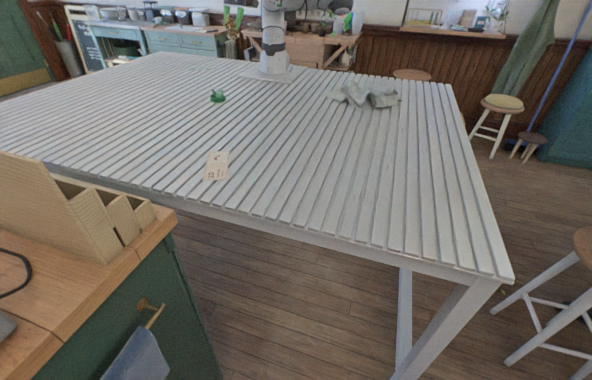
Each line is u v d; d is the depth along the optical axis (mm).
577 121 2274
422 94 1335
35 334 390
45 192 386
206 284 1509
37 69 3713
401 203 708
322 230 646
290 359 1231
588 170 2479
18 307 420
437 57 2659
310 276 1564
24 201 426
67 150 869
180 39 2911
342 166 840
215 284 1510
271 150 897
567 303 1401
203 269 1583
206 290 1482
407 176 802
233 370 1192
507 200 2128
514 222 1940
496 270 563
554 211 2039
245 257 1655
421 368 877
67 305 424
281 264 1622
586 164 2481
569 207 2078
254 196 716
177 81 1401
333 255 1681
